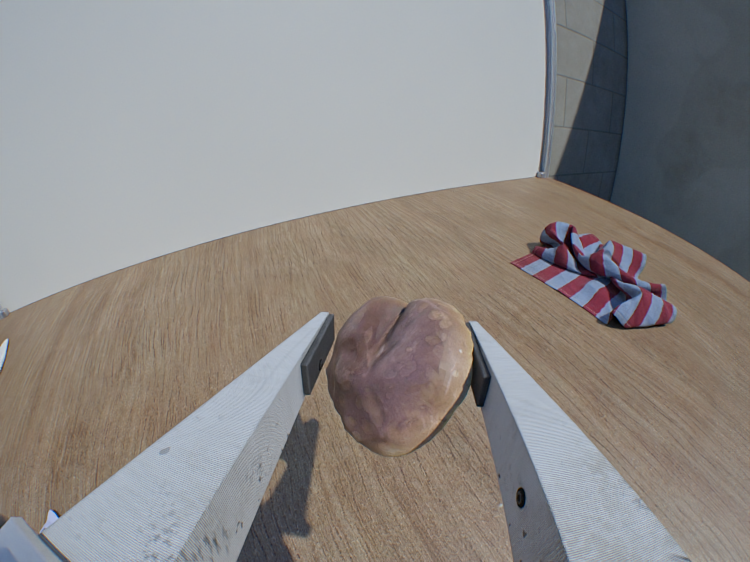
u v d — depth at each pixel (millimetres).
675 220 925
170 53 370
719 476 106
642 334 276
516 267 422
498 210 611
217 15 367
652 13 596
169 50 366
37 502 115
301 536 157
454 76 596
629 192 1141
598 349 272
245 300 399
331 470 203
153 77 379
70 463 169
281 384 62
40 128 302
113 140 399
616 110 985
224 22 380
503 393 60
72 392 246
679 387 202
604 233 503
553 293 363
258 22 405
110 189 439
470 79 612
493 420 63
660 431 173
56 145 339
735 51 325
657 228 520
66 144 350
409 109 604
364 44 497
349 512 174
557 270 405
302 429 235
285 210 618
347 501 181
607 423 199
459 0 494
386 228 560
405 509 174
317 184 617
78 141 362
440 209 627
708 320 264
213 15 364
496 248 473
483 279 403
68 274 460
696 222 817
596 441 188
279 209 612
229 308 385
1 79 189
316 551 148
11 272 373
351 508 176
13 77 208
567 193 711
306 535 158
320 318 99
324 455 214
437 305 91
